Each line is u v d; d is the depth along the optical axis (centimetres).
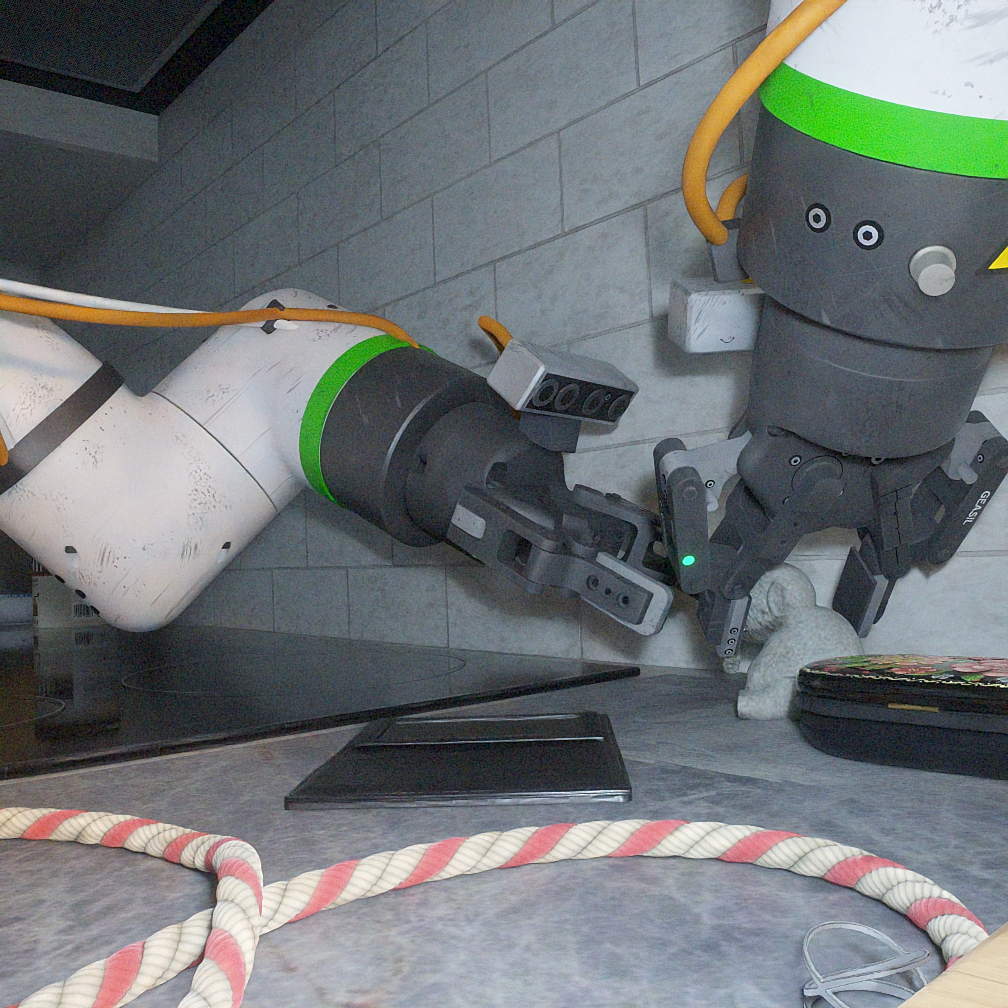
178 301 119.6
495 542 42.0
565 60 66.5
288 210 97.5
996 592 44.3
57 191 133.8
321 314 54.4
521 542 45.4
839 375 29.8
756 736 36.6
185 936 17.2
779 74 26.0
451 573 76.3
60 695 52.2
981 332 26.8
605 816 26.7
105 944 18.7
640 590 39.7
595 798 28.1
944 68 22.3
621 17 62.4
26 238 152.4
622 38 62.4
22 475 48.0
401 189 81.9
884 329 27.0
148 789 31.7
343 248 89.1
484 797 28.2
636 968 16.9
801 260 27.5
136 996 16.1
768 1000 15.4
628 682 52.5
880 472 34.5
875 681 30.5
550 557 40.4
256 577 102.6
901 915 18.6
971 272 25.5
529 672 55.1
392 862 21.2
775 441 33.4
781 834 21.6
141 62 112.0
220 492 53.5
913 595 47.4
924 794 27.2
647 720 41.0
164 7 100.8
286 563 97.4
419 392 49.4
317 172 93.0
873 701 30.4
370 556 85.4
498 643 71.9
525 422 48.3
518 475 48.5
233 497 54.1
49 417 48.7
